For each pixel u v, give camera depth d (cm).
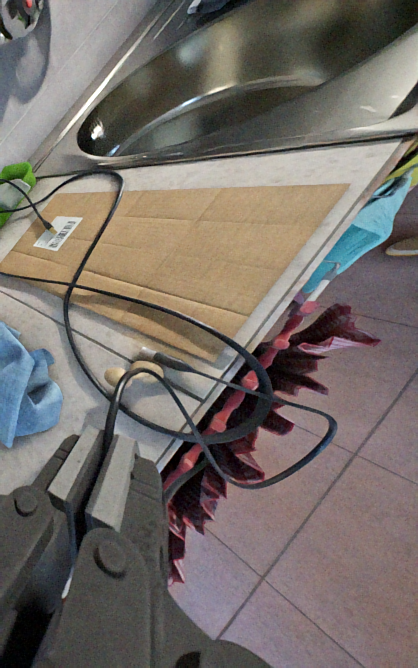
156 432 15.6
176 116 49.2
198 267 18.9
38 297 28.3
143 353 17.5
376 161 15.8
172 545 16.2
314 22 31.3
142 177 28.0
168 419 15.6
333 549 47.5
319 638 44.1
